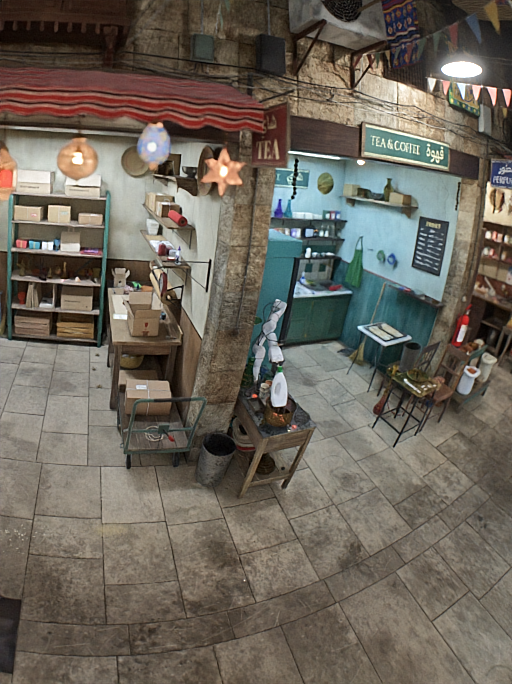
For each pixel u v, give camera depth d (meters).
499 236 3.331
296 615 0.692
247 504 1.821
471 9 1.708
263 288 2.758
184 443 2.271
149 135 1.550
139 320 3.118
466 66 1.527
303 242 4.838
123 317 3.541
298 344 4.415
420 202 3.178
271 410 1.920
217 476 2.044
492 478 0.914
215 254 2.458
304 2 1.811
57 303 4.568
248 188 2.174
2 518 1.655
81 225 4.254
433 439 1.843
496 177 2.127
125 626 0.836
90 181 4.227
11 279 4.255
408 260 3.291
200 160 2.772
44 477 2.135
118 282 4.472
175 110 1.586
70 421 2.877
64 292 4.394
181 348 3.046
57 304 4.534
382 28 1.780
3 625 0.752
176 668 0.499
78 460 2.370
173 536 1.592
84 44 2.047
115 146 4.602
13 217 4.436
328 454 2.196
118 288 4.421
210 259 2.520
